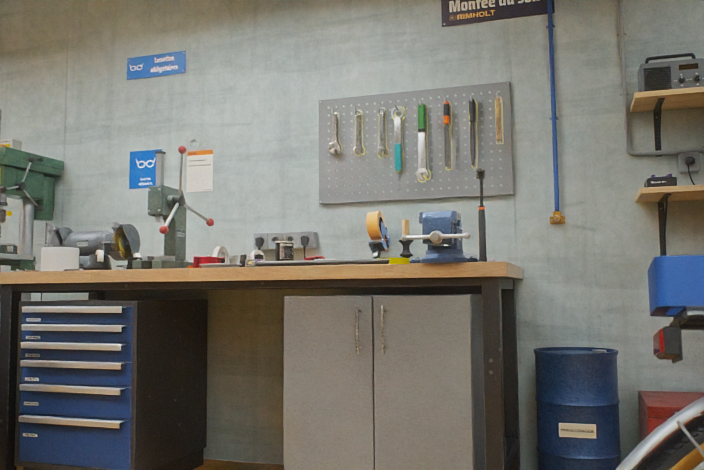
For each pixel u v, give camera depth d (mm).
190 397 3144
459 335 2383
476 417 2427
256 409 3307
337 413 2495
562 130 2974
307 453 2517
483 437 2577
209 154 3496
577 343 2885
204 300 3293
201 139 3521
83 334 2859
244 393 3333
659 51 2878
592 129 2936
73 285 2897
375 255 3008
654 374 2784
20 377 2942
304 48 3384
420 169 3092
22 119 3892
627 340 2826
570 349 2842
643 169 2860
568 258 2924
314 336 2546
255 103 3443
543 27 3035
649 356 2795
